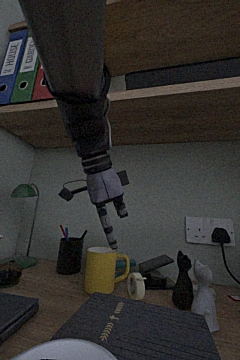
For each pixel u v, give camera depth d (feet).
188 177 1.929
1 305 0.884
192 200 1.857
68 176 2.311
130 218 1.968
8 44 1.873
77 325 0.701
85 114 0.720
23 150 2.338
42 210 2.274
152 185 2.004
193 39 1.962
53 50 0.455
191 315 0.830
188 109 1.417
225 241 1.599
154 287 1.390
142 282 1.184
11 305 0.890
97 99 0.642
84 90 0.596
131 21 1.822
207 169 1.901
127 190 2.062
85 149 0.911
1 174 2.010
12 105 1.641
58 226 2.159
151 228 1.885
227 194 1.789
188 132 1.790
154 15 1.754
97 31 0.403
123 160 2.176
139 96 1.318
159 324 0.743
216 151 1.928
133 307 0.869
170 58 2.213
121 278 1.358
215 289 1.477
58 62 0.491
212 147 1.949
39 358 0.293
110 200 0.948
